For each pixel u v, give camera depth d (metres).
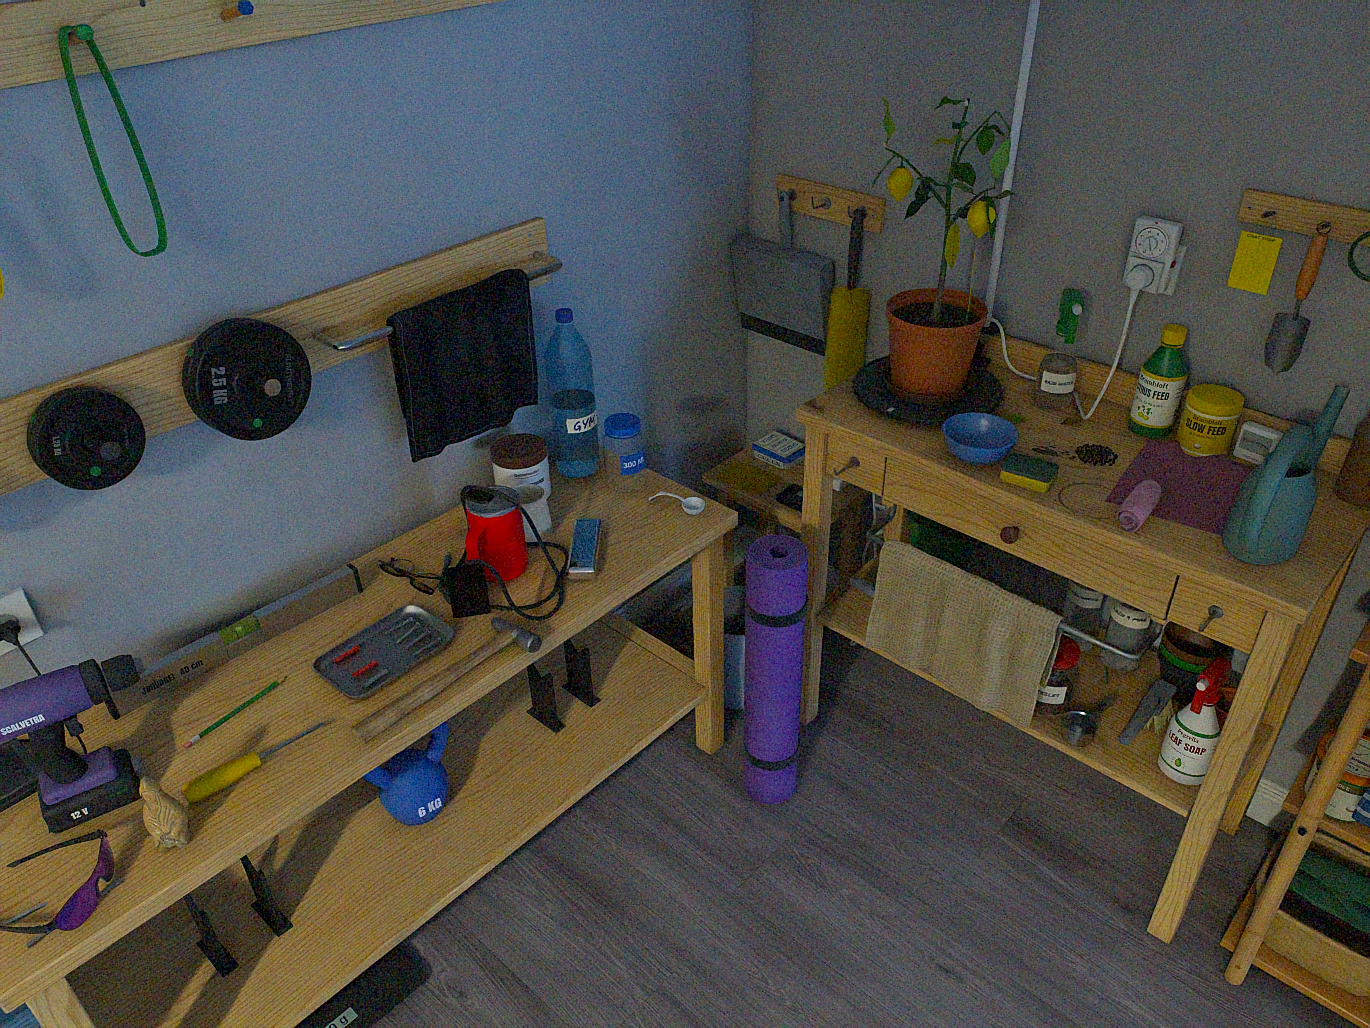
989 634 1.787
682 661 2.267
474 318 1.785
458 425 1.830
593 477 2.090
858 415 1.908
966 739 2.335
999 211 1.912
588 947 1.935
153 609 1.652
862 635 2.142
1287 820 2.091
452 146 1.737
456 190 1.775
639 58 1.963
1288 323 1.671
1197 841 1.770
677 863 2.081
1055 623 1.702
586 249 2.045
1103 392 1.867
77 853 1.370
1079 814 2.161
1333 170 1.569
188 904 1.653
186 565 1.666
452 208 1.782
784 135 2.213
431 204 1.749
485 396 1.864
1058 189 1.864
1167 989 1.847
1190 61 1.635
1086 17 1.709
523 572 1.832
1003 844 2.104
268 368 1.551
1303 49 1.529
